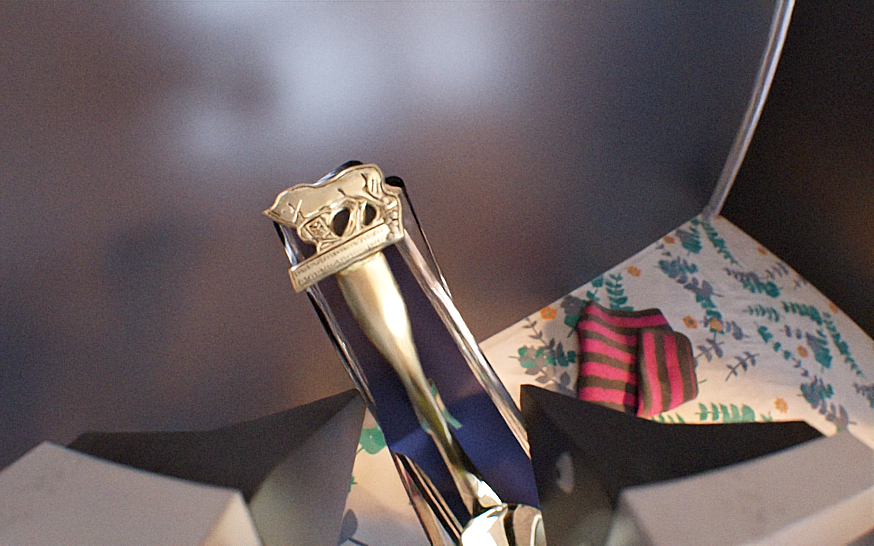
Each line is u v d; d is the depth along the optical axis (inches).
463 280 12.93
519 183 11.34
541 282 15.91
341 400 3.23
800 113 14.69
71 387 7.05
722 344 15.44
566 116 10.52
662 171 15.84
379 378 3.52
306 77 6.39
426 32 6.95
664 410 13.13
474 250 12.23
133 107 4.94
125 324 7.19
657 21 9.71
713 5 10.42
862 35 9.49
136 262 6.60
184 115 5.57
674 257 19.74
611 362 14.66
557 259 15.43
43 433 7.08
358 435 3.42
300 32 5.77
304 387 12.09
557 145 11.13
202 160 6.27
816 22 11.38
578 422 2.34
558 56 8.94
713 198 21.83
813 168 15.25
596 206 14.52
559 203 13.06
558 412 2.62
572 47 8.95
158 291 7.28
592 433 2.09
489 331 16.18
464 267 12.51
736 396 13.49
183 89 5.29
